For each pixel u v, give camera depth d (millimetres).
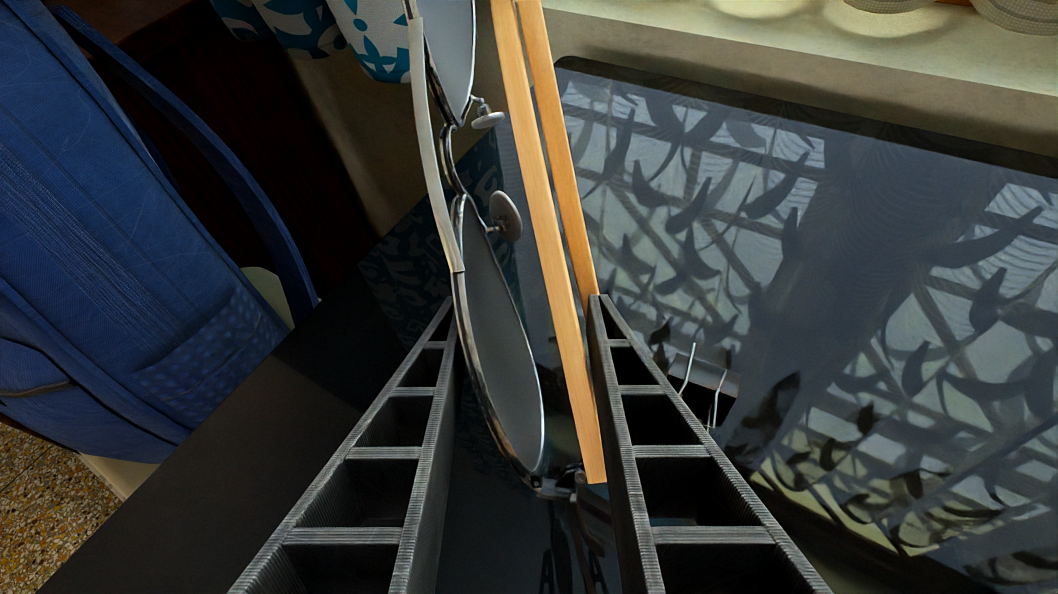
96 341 313
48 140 266
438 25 113
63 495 1065
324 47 441
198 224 345
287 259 446
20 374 332
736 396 227
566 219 103
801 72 382
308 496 66
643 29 423
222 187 718
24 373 332
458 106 114
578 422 100
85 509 1042
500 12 98
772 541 59
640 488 66
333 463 70
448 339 95
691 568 63
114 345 320
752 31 395
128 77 333
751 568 62
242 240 776
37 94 263
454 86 116
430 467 69
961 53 349
